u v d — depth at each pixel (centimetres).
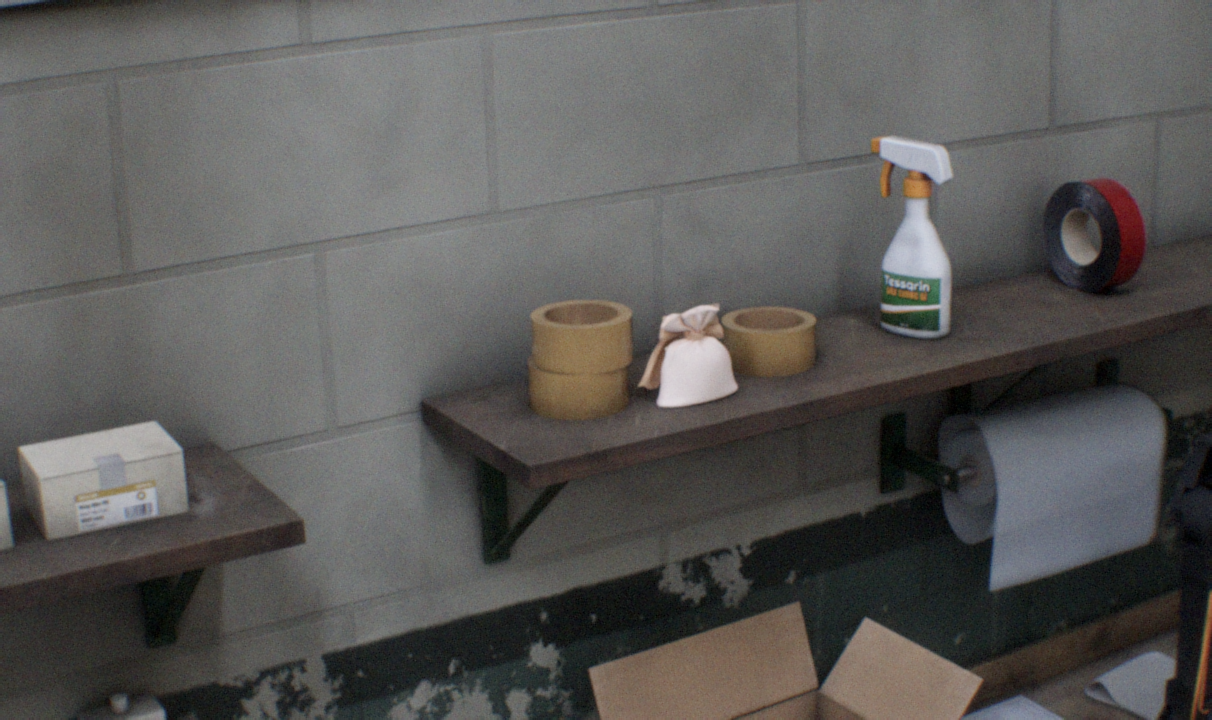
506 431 187.9
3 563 158.6
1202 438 216.5
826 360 206.9
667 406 193.1
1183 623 220.2
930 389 203.0
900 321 213.9
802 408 194.2
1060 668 261.3
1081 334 213.7
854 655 222.6
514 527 200.3
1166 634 271.4
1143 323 218.6
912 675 215.1
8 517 160.8
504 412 193.3
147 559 160.3
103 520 165.2
